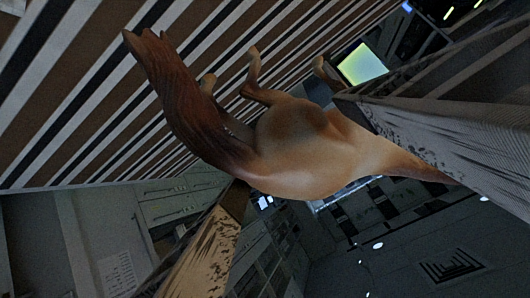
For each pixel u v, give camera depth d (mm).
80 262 789
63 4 239
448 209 3432
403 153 114
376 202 4534
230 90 564
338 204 4853
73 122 388
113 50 313
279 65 582
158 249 1673
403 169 116
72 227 833
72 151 452
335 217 4853
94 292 772
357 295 2683
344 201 4672
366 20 616
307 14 463
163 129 558
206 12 337
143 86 400
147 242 1135
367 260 3361
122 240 1036
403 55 1356
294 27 478
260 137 89
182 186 1632
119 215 1096
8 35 238
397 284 2460
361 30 653
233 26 388
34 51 263
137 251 1064
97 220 996
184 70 102
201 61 421
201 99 94
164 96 92
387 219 4433
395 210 4387
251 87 122
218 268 63
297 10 437
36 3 227
